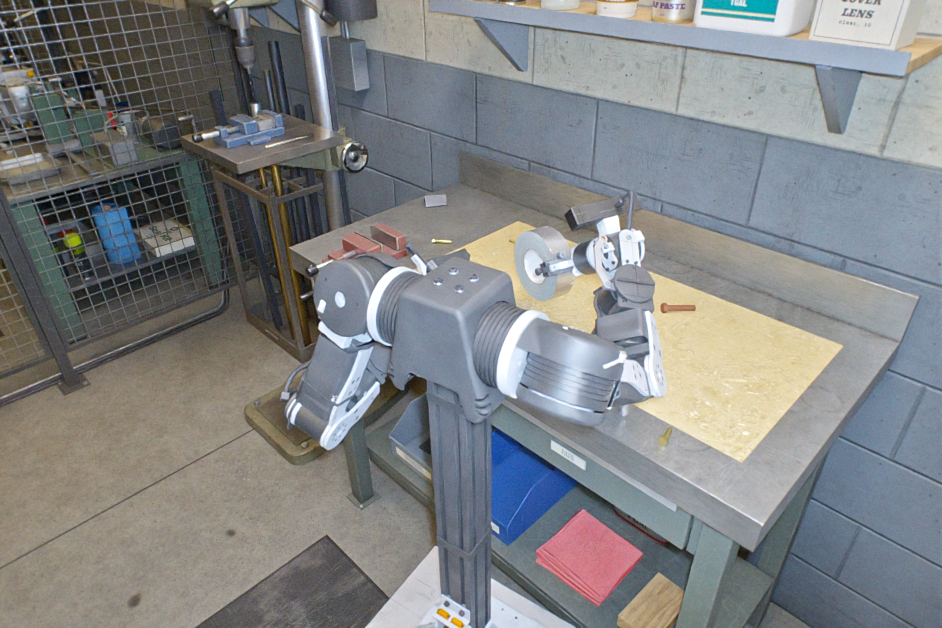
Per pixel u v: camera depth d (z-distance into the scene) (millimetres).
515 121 1731
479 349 721
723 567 1014
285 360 2705
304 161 1929
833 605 1608
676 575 1575
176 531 1977
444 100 1895
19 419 2420
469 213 1751
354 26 2058
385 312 787
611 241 976
